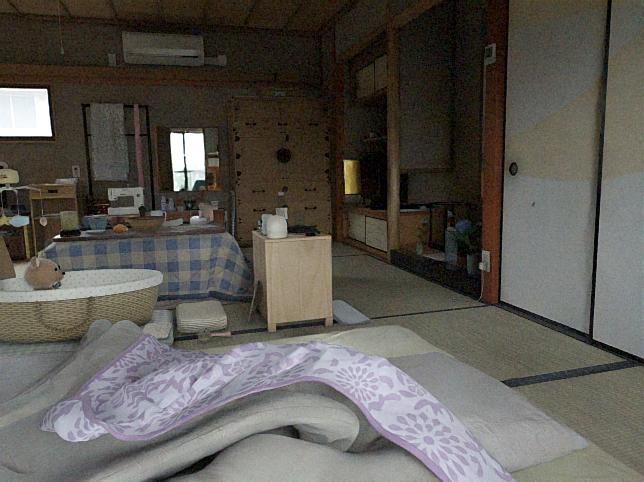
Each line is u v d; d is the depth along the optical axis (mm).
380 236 4656
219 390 979
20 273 4163
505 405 1271
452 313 2752
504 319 2623
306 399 906
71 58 5114
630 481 1123
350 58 5411
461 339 2331
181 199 5494
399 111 4137
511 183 2750
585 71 2219
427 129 4251
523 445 1162
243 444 851
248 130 5237
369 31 4435
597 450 1245
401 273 3839
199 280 3231
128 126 5350
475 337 2354
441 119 4277
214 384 1007
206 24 5398
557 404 1675
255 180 5325
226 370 1038
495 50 2729
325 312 2559
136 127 5290
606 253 2129
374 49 4785
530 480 1135
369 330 2218
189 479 793
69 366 1321
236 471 803
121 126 5235
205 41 5464
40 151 5141
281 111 5315
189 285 3219
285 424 900
